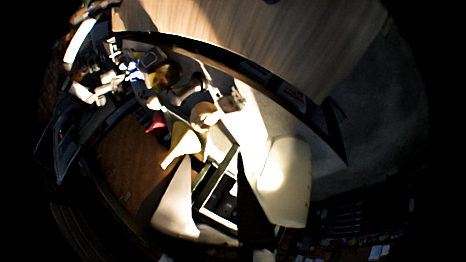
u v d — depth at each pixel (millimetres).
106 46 277
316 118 847
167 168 546
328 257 744
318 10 52
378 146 547
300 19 76
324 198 1705
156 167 525
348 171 1002
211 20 123
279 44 117
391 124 336
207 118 292
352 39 51
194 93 320
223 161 340
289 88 601
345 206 1027
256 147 355
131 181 426
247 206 62
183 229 85
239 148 405
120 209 290
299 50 109
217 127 382
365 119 566
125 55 347
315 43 90
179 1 98
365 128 603
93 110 441
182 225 85
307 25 77
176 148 457
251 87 226
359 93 501
